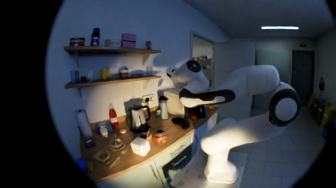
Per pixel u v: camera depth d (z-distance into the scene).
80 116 0.413
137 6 0.916
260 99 2.983
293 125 1.621
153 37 1.159
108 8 0.653
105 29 0.682
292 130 1.462
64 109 0.350
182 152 0.776
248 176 0.806
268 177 0.661
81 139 0.368
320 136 0.767
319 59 1.780
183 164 0.788
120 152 0.438
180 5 1.485
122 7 0.775
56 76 0.307
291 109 0.181
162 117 0.983
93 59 0.624
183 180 0.394
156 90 1.237
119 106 0.842
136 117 0.723
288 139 1.252
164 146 0.603
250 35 3.343
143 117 0.774
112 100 0.784
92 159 0.269
